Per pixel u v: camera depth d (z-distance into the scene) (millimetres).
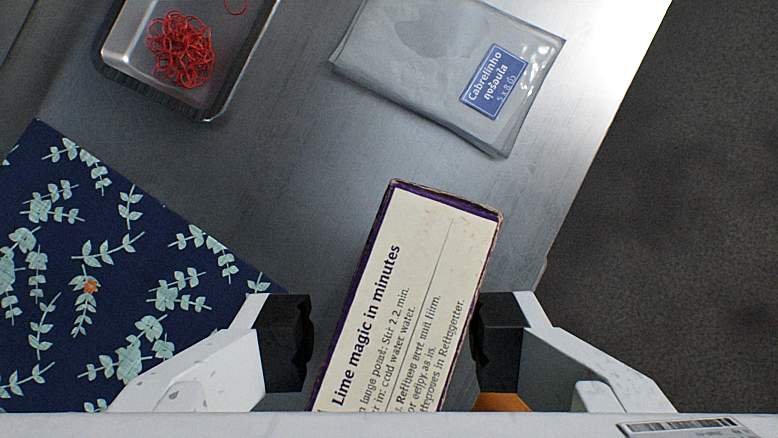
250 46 442
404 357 88
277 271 464
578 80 461
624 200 1245
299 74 470
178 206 469
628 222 1243
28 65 479
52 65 478
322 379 88
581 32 462
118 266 467
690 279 1233
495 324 92
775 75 1243
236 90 471
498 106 449
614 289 1238
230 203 468
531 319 93
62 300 468
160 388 74
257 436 55
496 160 461
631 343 1233
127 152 473
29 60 479
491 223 91
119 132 474
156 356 463
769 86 1243
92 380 465
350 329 89
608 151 1250
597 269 1241
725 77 1247
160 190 470
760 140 1239
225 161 469
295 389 98
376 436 55
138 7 460
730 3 1253
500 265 458
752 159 1238
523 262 457
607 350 1234
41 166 473
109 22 446
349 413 60
